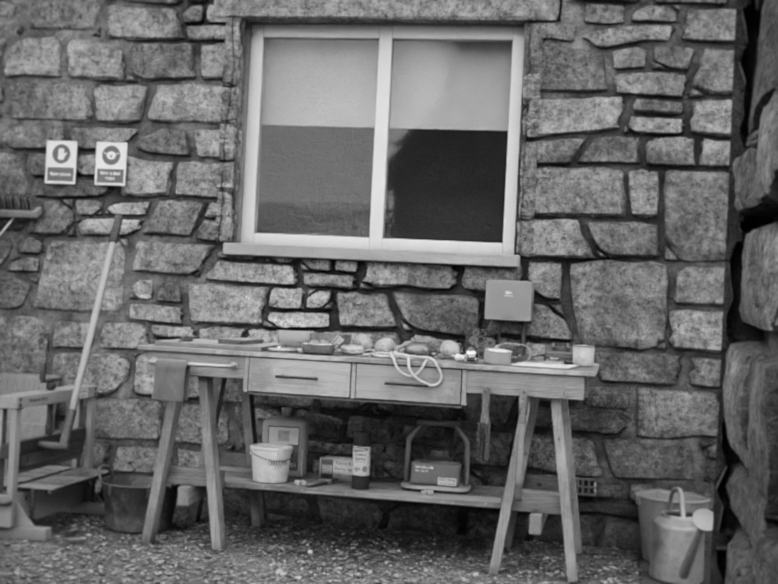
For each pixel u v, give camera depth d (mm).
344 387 4814
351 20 5734
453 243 5717
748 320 1402
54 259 5931
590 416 5466
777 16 1266
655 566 4819
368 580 4571
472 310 5567
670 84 5424
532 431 5283
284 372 4858
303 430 5270
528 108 5540
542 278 5518
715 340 5368
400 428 5633
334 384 4821
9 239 5992
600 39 5485
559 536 5475
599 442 5479
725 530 1509
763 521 1263
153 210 5876
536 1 5542
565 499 4709
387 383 4739
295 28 5873
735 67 1539
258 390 4875
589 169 5493
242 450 5762
